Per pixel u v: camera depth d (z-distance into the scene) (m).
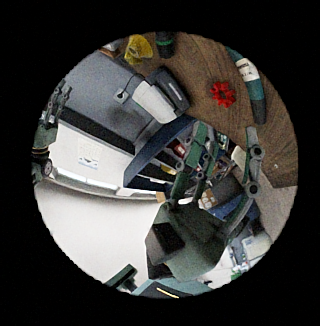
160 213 0.077
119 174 0.934
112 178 0.953
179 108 0.196
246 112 0.054
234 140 0.141
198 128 0.076
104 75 0.131
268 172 0.055
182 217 0.059
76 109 0.182
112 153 0.638
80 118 0.226
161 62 0.075
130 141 0.618
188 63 0.050
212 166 0.106
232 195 1.737
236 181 1.792
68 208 0.477
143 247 1.137
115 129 0.473
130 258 0.696
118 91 0.245
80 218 0.599
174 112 0.222
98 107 0.280
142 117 0.483
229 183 1.962
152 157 0.516
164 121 0.264
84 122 0.253
